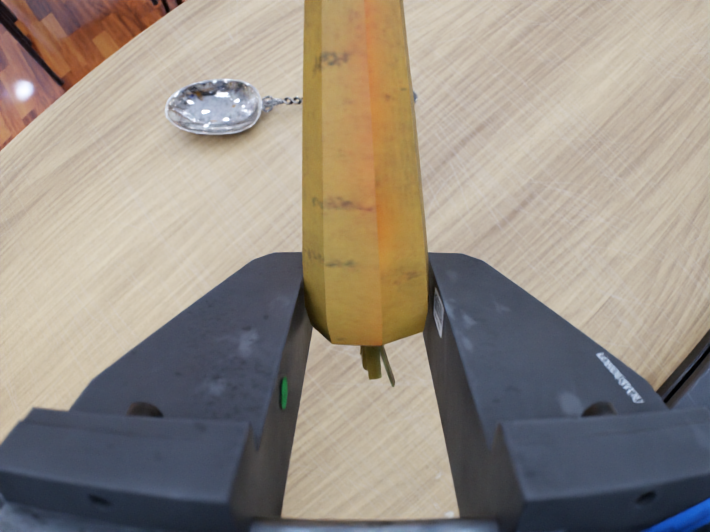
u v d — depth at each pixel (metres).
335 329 0.102
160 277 0.318
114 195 0.333
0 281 0.318
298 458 0.290
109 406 0.066
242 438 0.053
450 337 0.090
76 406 0.066
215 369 0.076
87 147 0.343
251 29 0.366
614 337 0.305
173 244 0.323
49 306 0.313
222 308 0.096
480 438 0.065
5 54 1.460
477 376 0.075
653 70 0.357
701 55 0.362
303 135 0.097
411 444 0.291
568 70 0.355
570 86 0.351
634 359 0.301
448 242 0.322
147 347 0.082
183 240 0.324
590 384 0.072
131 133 0.345
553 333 0.087
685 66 0.359
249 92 0.342
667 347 0.303
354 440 0.292
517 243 0.321
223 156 0.339
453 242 0.322
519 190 0.331
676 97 0.351
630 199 0.329
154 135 0.344
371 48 0.084
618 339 0.305
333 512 0.281
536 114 0.345
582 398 0.069
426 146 0.339
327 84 0.087
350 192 0.092
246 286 0.105
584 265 0.317
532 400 0.069
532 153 0.337
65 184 0.336
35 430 0.051
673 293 0.312
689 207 0.327
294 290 0.103
